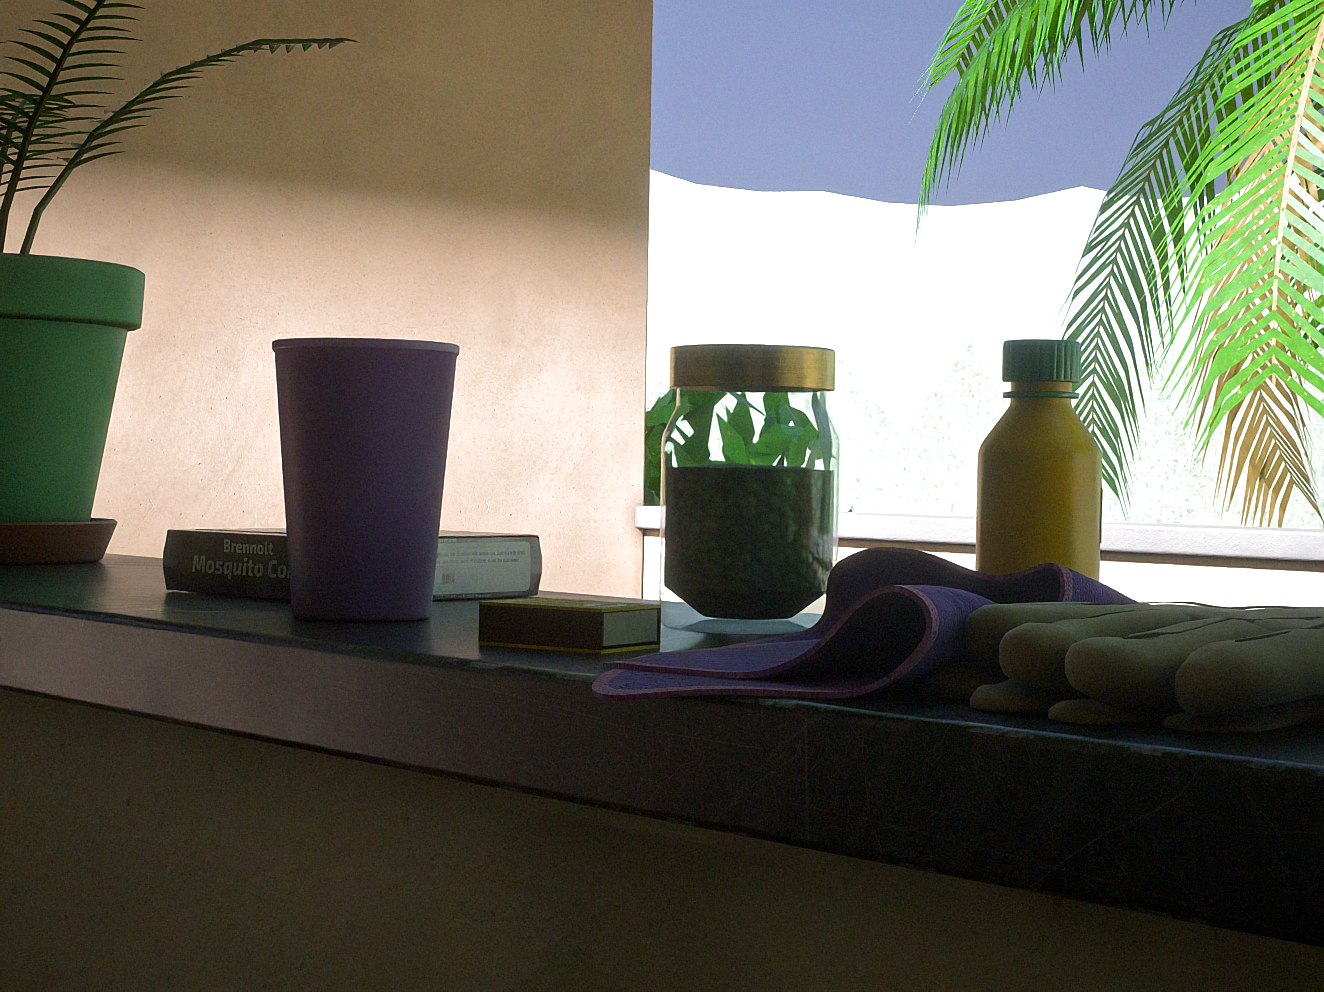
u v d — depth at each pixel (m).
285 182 4.371
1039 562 0.785
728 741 0.617
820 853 0.632
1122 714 0.555
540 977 0.727
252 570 1.006
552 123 4.815
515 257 4.758
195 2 4.226
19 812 1.013
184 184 4.221
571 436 4.874
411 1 4.559
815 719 0.592
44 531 1.269
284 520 4.390
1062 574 0.713
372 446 0.860
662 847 0.682
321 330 4.436
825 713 0.590
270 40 1.471
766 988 0.648
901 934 0.609
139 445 4.173
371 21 4.495
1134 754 0.515
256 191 4.327
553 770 0.675
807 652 0.621
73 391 1.285
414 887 0.780
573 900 0.714
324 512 0.863
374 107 4.506
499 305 4.732
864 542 4.520
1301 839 0.481
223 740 0.877
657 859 0.684
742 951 0.656
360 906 0.805
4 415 1.257
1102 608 0.626
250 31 4.308
